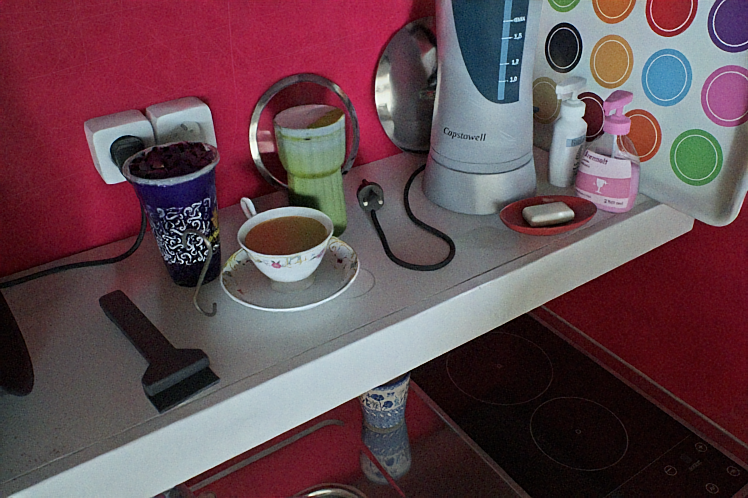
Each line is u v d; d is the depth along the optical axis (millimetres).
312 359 609
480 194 808
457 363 1120
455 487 912
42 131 702
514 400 1042
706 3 746
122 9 693
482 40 719
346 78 886
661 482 901
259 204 872
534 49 756
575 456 944
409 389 1077
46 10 654
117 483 540
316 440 998
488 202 811
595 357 1119
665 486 895
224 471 950
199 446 574
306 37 827
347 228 811
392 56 887
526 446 963
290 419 624
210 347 629
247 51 792
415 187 898
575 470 924
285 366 603
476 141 781
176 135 762
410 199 869
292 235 684
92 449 526
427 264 737
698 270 929
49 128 705
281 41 811
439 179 831
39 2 648
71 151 728
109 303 658
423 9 906
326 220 696
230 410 575
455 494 902
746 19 713
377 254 758
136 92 740
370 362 652
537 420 1005
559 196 817
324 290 691
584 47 903
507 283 723
